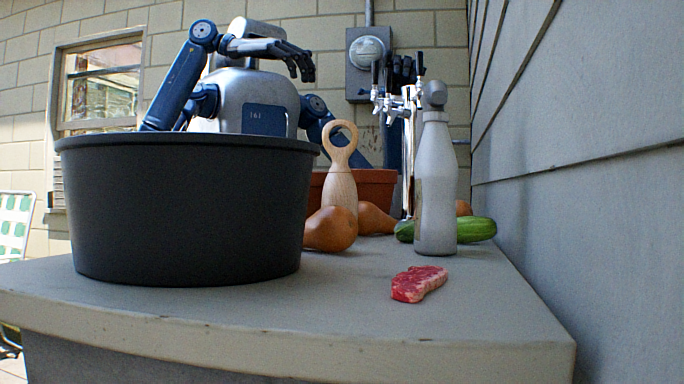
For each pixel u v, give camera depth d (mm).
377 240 860
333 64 2473
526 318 320
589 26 313
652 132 204
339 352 293
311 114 1891
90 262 430
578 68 352
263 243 453
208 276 424
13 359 2075
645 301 213
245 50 1240
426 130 680
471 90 2265
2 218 2114
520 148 682
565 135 399
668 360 172
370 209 919
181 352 319
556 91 438
